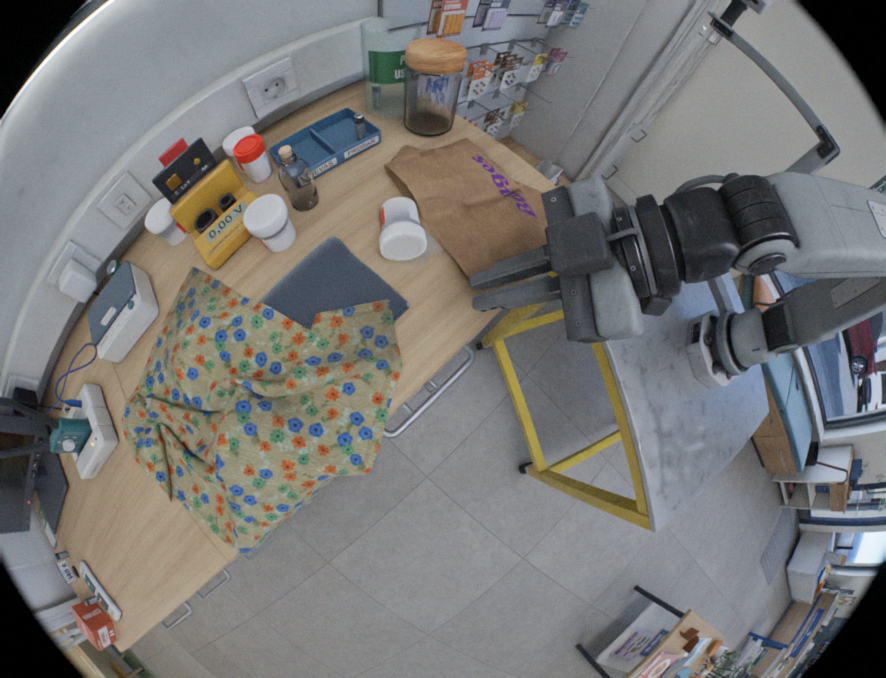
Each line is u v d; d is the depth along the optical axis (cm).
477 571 104.8
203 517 24.9
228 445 21.6
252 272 32.8
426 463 114.3
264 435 24.9
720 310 46.1
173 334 28.9
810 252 7.6
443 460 115.3
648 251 14.5
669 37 35.2
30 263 11.8
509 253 33.9
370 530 105.0
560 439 122.2
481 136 42.1
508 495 114.4
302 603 91.3
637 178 141.8
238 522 23.2
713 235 11.7
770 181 9.4
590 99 70.5
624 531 114.3
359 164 38.1
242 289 32.1
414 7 32.6
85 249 20.7
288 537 99.4
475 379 124.2
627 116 68.9
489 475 115.7
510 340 129.8
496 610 100.1
